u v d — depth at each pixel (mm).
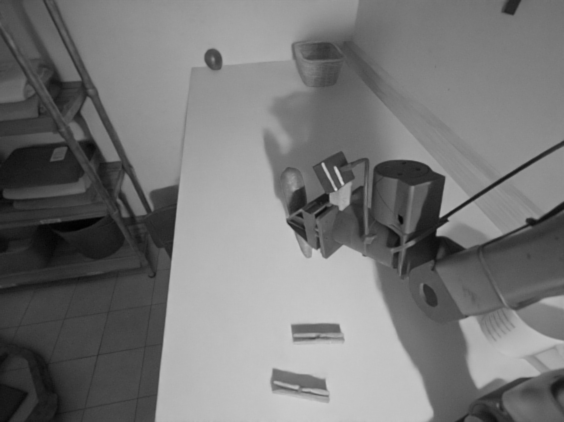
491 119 596
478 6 593
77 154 975
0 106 894
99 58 1086
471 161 616
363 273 496
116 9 993
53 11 934
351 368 393
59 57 1062
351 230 379
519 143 544
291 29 1128
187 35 1083
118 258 1458
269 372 390
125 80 1155
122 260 1450
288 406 363
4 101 862
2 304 1438
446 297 266
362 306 455
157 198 1606
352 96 969
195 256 522
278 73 1110
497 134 587
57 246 1512
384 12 936
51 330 1348
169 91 1214
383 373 389
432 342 416
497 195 559
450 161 672
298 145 768
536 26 488
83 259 1455
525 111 525
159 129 1324
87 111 1214
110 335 1330
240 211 600
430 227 318
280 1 1057
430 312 293
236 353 407
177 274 497
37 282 1386
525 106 524
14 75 902
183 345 415
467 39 630
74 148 959
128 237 1297
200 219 585
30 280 1373
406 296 466
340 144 770
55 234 1504
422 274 290
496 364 396
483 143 623
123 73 1136
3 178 1067
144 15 1018
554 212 218
